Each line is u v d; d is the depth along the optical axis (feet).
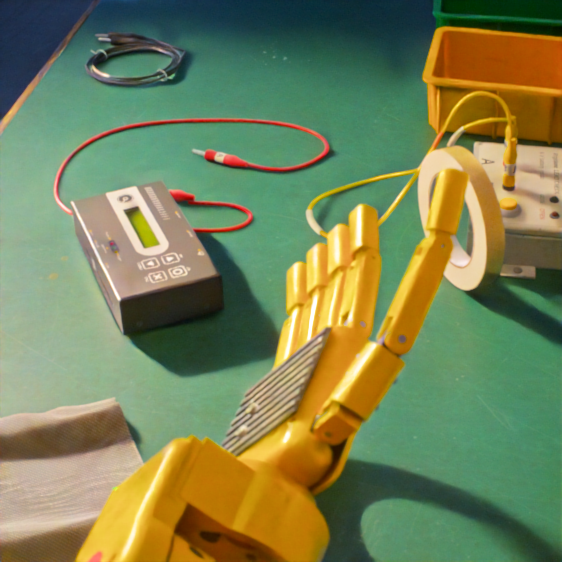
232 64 4.455
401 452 2.783
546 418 2.852
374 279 2.002
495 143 3.650
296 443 1.724
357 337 1.896
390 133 3.993
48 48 10.447
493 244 3.059
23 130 4.106
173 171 3.840
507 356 3.047
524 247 3.311
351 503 2.657
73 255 3.479
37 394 2.989
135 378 3.030
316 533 1.686
